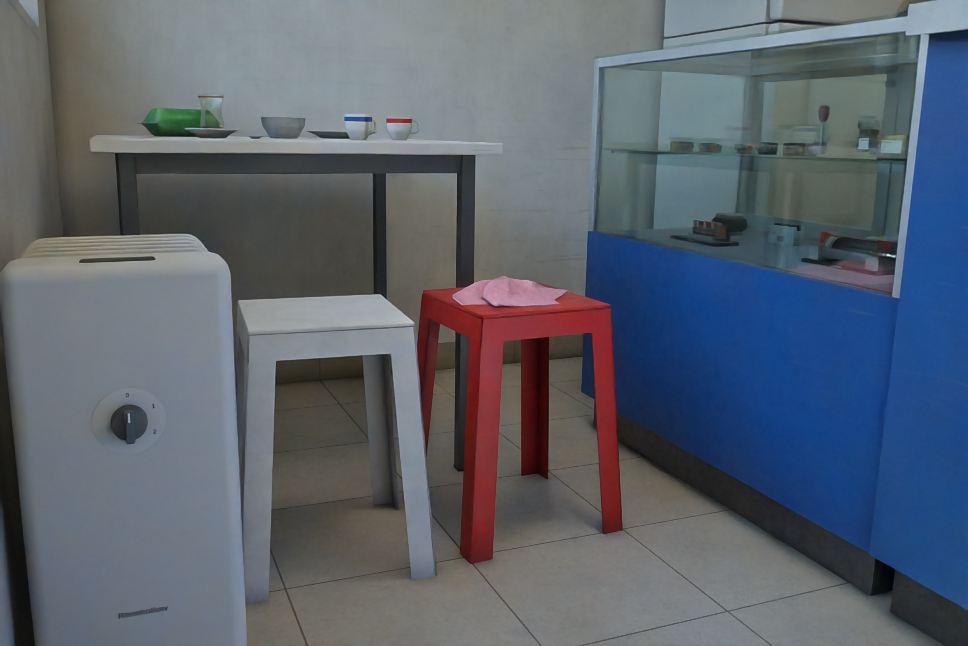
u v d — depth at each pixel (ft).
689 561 5.297
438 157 6.107
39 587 3.154
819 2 8.072
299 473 6.553
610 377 5.507
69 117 7.649
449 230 9.220
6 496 3.264
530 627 4.559
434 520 5.800
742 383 5.682
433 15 8.703
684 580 5.069
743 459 5.722
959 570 4.180
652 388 6.662
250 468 4.645
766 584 5.037
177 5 7.801
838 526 4.981
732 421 5.802
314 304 5.268
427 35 8.720
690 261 6.114
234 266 8.446
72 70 7.585
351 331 4.720
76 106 7.653
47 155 6.566
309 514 5.856
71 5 7.484
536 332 5.224
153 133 6.863
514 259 9.577
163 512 3.268
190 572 3.353
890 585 4.970
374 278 8.471
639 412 6.854
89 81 7.653
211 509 3.336
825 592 4.957
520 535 5.605
